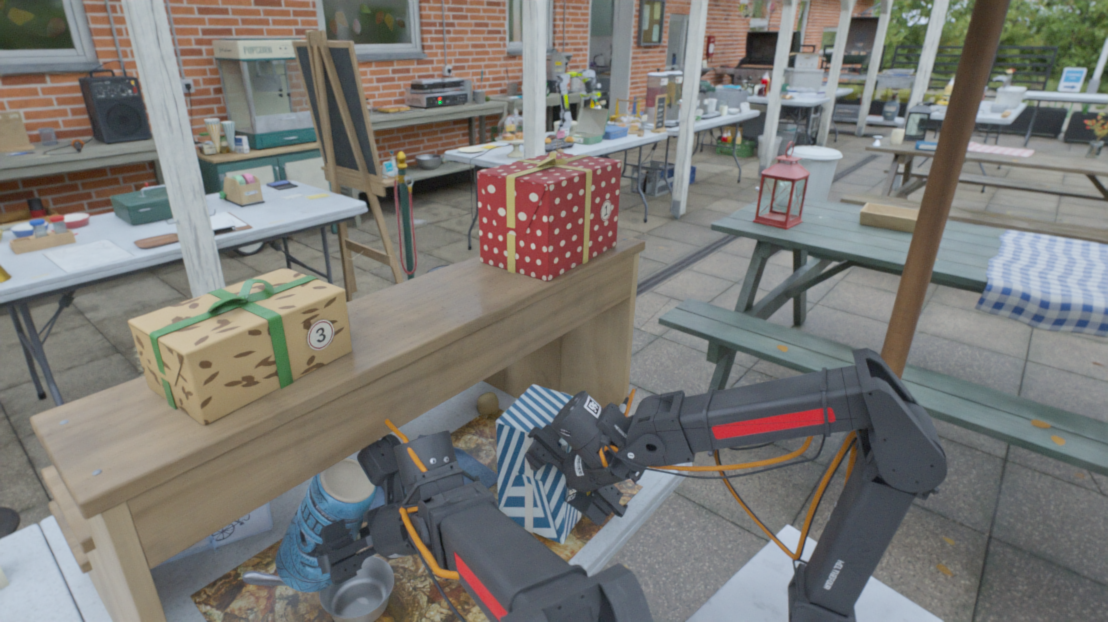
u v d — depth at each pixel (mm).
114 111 3639
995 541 1892
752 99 7394
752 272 2493
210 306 586
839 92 8139
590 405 719
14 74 3522
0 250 2236
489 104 5725
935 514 1999
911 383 1923
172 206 2152
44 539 960
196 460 504
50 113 3691
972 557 1835
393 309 755
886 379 622
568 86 7396
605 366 1113
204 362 516
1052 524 1956
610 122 5418
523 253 846
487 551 435
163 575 893
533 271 846
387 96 5477
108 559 543
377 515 659
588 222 884
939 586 1739
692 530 1935
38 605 846
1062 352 3008
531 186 798
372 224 5045
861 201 4007
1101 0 17158
